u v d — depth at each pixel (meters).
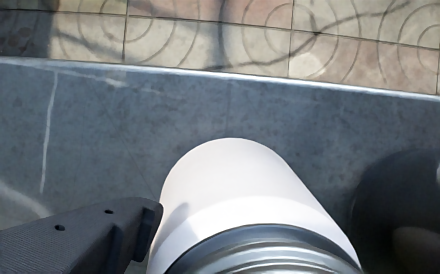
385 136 0.154
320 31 0.888
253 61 0.887
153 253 0.072
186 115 0.151
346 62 0.894
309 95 0.152
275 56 0.888
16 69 0.148
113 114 0.150
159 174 0.152
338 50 0.892
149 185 0.152
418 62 0.900
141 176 0.152
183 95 0.151
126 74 0.149
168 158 0.152
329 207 0.155
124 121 0.150
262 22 0.882
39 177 0.150
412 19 0.893
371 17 0.890
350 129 0.153
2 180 0.150
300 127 0.153
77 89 0.149
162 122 0.151
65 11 0.866
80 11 0.867
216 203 0.070
